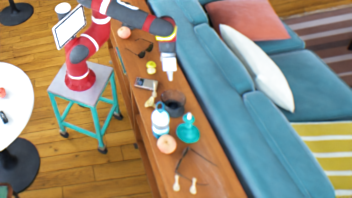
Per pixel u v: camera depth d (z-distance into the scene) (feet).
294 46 6.879
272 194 3.973
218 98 5.124
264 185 4.074
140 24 4.881
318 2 9.401
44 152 7.987
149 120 5.371
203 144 4.851
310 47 8.310
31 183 7.474
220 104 5.040
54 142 8.126
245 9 7.352
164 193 5.441
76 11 6.032
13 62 10.761
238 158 4.526
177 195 4.420
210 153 4.727
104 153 7.525
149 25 4.836
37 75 10.032
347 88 5.913
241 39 5.930
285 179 4.056
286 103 5.693
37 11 12.641
